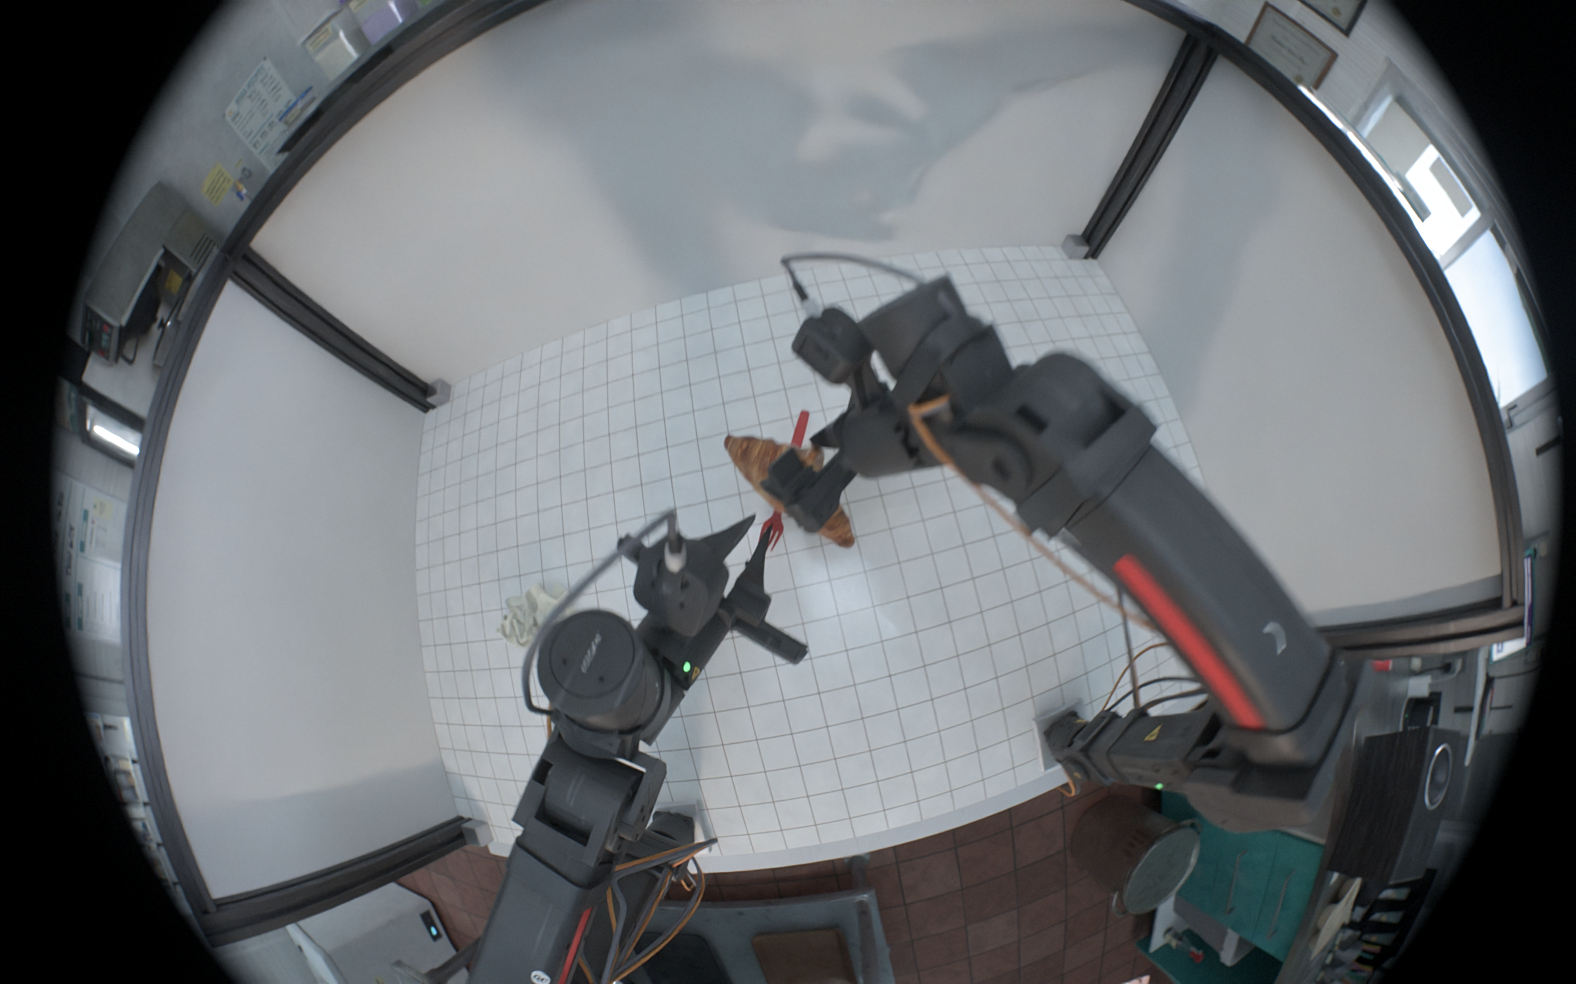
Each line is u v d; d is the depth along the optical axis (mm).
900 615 519
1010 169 502
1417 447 127
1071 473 153
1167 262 499
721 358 628
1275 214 256
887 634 513
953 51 314
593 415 613
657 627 268
